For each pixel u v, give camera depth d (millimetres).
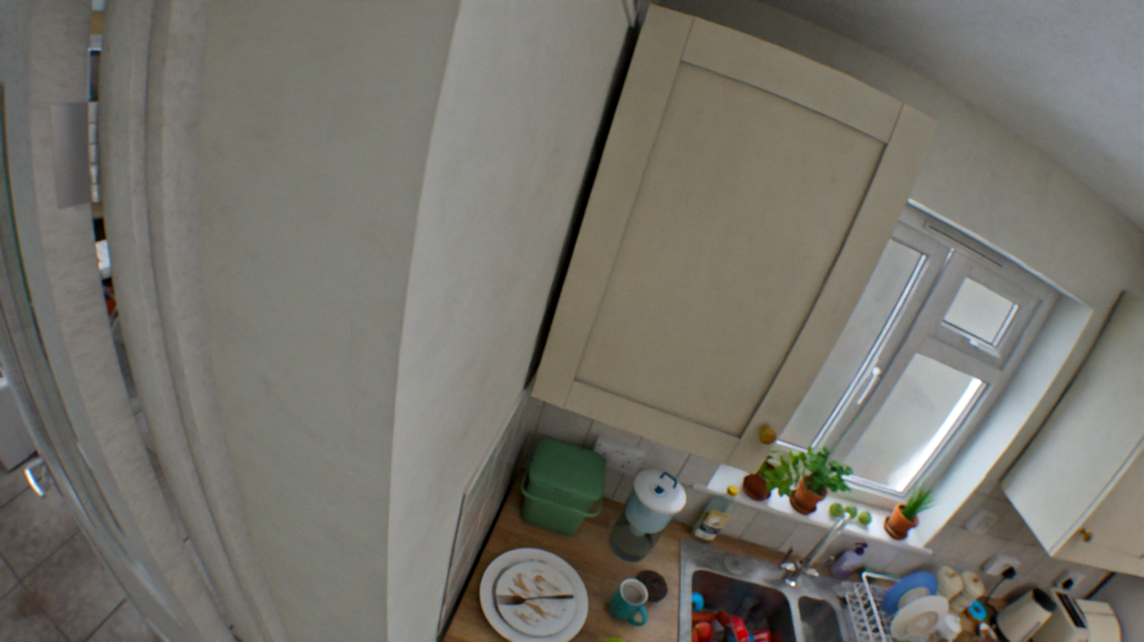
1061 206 739
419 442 339
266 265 249
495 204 328
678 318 744
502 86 254
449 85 194
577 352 801
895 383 1165
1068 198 725
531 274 562
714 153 631
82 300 242
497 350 518
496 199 326
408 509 364
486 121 253
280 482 338
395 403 267
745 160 625
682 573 1139
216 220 245
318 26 185
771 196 636
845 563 1201
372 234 224
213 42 198
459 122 220
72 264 226
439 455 413
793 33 783
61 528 1167
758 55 556
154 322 251
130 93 178
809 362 713
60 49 159
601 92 581
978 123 741
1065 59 367
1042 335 972
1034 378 965
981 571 1177
